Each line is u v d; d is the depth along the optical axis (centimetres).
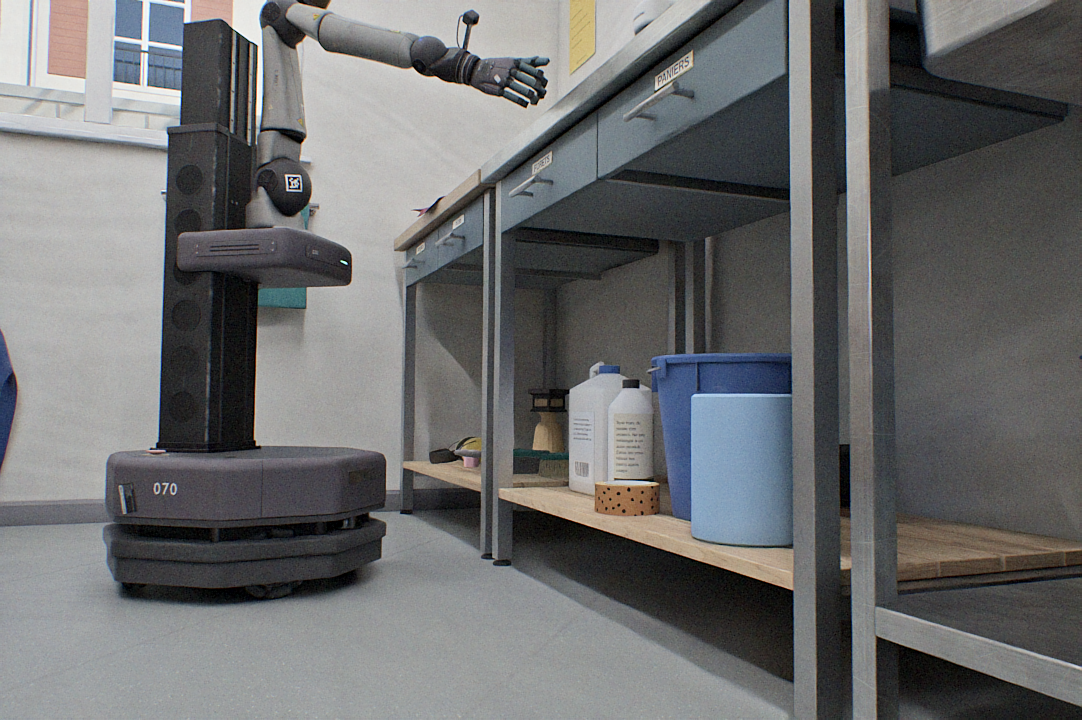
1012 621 76.8
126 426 251.9
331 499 155.2
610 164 138.0
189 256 166.4
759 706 99.8
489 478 194.4
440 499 285.4
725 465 111.7
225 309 172.0
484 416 196.1
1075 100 93.2
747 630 133.7
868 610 83.1
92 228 251.0
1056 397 126.1
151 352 255.4
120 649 120.7
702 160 136.9
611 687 106.1
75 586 161.7
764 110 113.6
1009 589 90.5
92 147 252.0
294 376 270.6
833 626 90.8
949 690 106.0
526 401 299.7
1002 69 84.8
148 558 147.9
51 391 245.0
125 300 253.4
